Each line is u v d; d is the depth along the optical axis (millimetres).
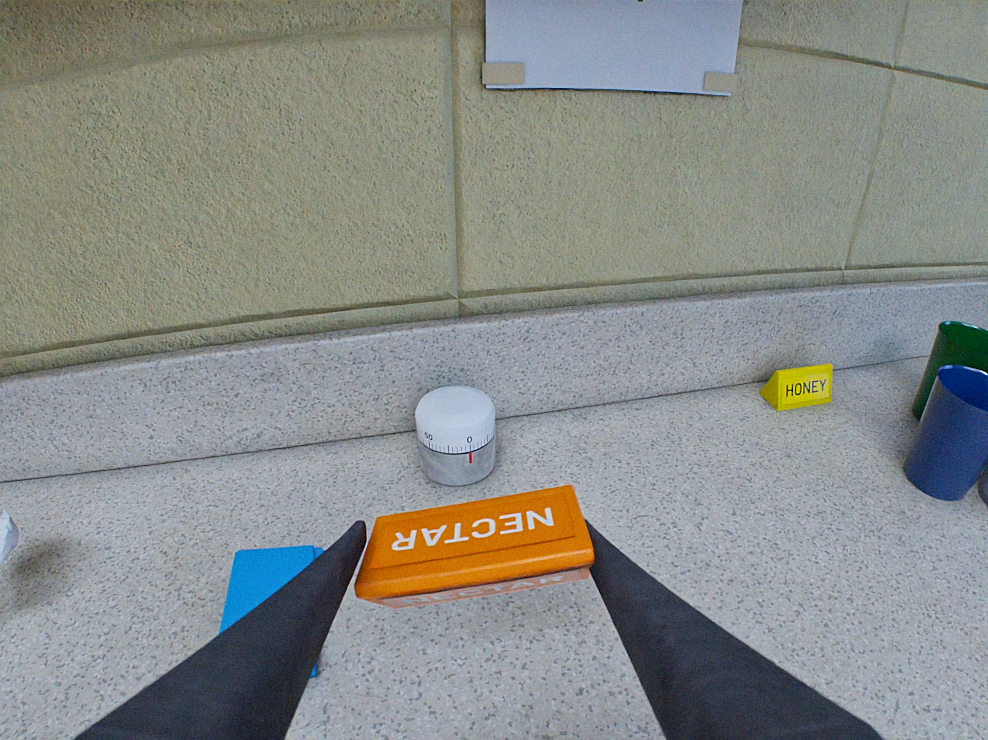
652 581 126
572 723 268
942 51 414
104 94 300
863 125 441
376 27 325
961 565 340
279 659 93
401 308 439
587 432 482
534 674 292
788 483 423
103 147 317
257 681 84
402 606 177
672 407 515
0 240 325
